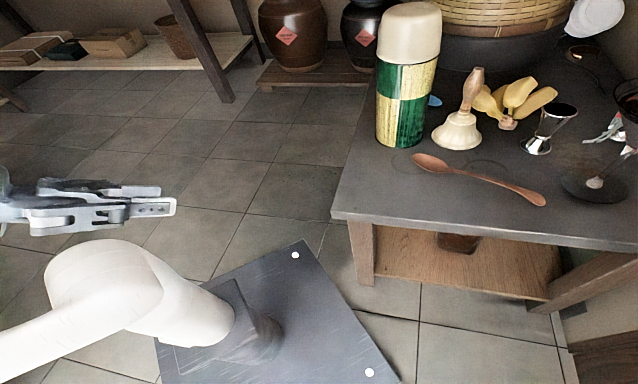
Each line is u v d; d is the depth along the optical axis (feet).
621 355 1.849
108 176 4.499
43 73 7.554
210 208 3.826
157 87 6.293
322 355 2.511
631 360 1.772
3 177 0.807
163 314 1.296
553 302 2.246
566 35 2.562
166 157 4.645
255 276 3.068
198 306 1.472
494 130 1.865
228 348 1.743
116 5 6.229
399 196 1.603
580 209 1.424
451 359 2.421
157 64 5.433
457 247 2.381
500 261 2.482
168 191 4.127
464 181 1.620
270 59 6.565
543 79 2.169
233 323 1.836
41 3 6.555
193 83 6.223
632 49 2.080
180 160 4.555
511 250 2.535
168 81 6.422
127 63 5.628
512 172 1.623
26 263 3.578
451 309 2.675
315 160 4.204
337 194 1.663
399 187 1.645
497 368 2.345
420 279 2.459
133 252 1.173
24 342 0.879
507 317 2.580
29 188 0.917
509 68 2.182
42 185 0.878
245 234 3.489
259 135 4.749
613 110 1.861
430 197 1.574
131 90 6.355
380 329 2.634
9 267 3.567
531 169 1.622
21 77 7.240
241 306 1.902
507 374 2.312
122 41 5.613
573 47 2.305
